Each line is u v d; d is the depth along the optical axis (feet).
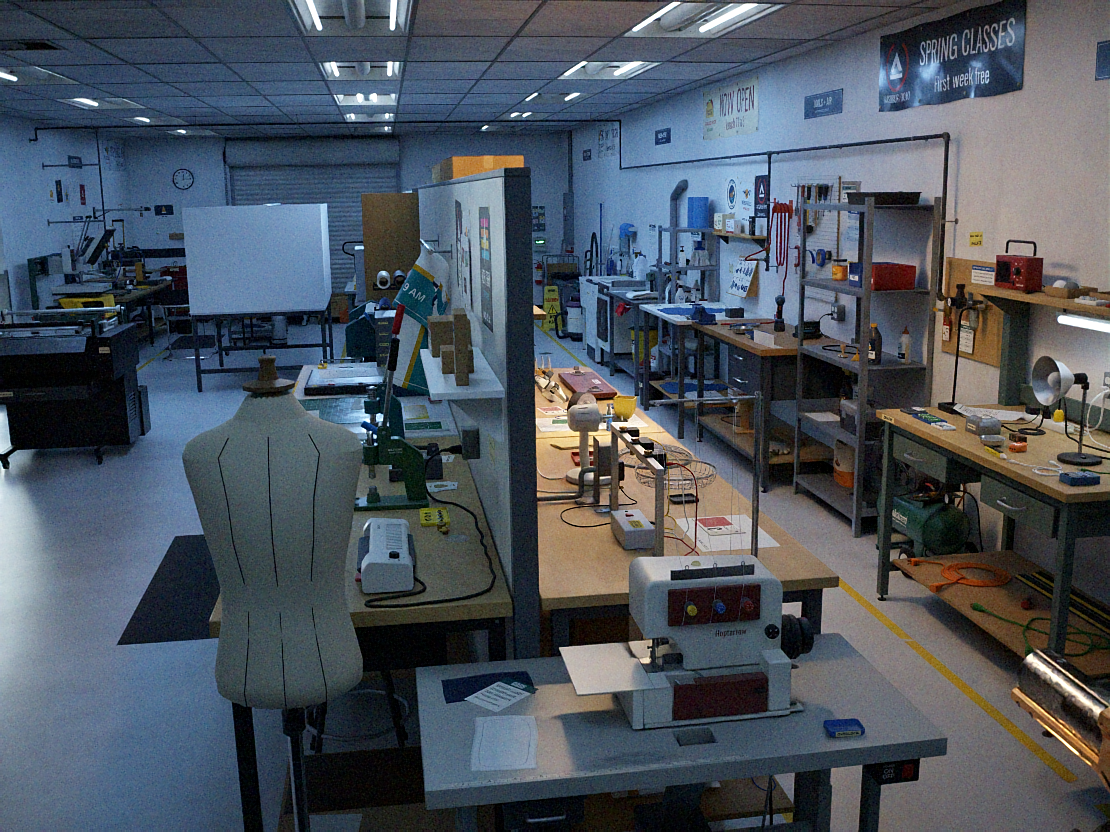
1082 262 14.326
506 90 31.418
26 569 17.934
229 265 33.530
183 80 26.773
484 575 8.930
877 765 7.089
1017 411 15.357
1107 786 9.661
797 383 21.291
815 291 23.355
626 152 40.992
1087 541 14.498
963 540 16.760
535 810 6.699
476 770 6.763
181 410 31.336
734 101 28.168
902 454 15.127
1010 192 15.930
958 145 17.322
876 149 20.251
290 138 53.352
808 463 24.166
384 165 54.175
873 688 7.779
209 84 27.840
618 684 7.217
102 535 19.735
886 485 15.656
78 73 24.521
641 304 31.801
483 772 6.742
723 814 9.163
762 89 26.133
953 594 14.470
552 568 9.071
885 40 19.589
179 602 16.380
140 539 19.480
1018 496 12.297
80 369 24.303
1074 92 14.275
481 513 10.660
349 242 50.435
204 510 6.739
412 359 15.336
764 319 26.075
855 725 7.224
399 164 54.192
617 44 21.961
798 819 9.290
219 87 28.671
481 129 51.742
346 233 54.535
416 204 26.226
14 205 35.782
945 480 13.969
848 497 20.062
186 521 20.541
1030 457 12.736
